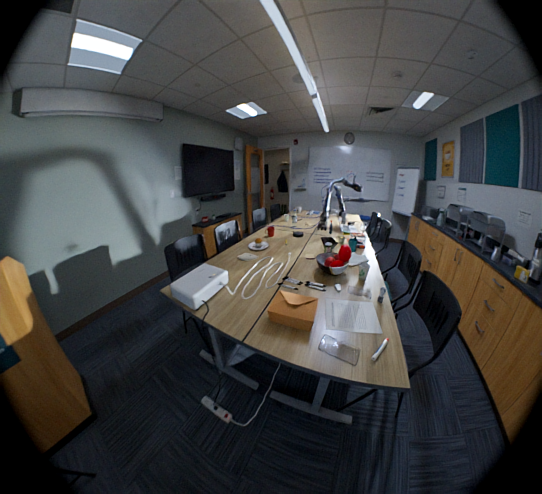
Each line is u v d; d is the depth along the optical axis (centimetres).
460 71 64.8
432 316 65.2
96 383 68.7
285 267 119.5
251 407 87.7
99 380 72.4
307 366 50.8
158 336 135.3
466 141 128.4
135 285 188.9
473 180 124.3
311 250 148.1
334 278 104.1
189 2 54.8
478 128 98.3
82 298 116.1
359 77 144.7
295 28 89.5
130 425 55.3
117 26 46.7
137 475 30.1
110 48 61.2
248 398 93.8
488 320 60.7
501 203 77.1
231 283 101.6
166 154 218.0
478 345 64.1
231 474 47.2
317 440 65.1
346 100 209.3
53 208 83.5
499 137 66.4
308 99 222.6
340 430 68.2
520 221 50.8
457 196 165.6
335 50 109.8
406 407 67.2
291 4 66.5
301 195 453.4
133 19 48.9
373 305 76.3
